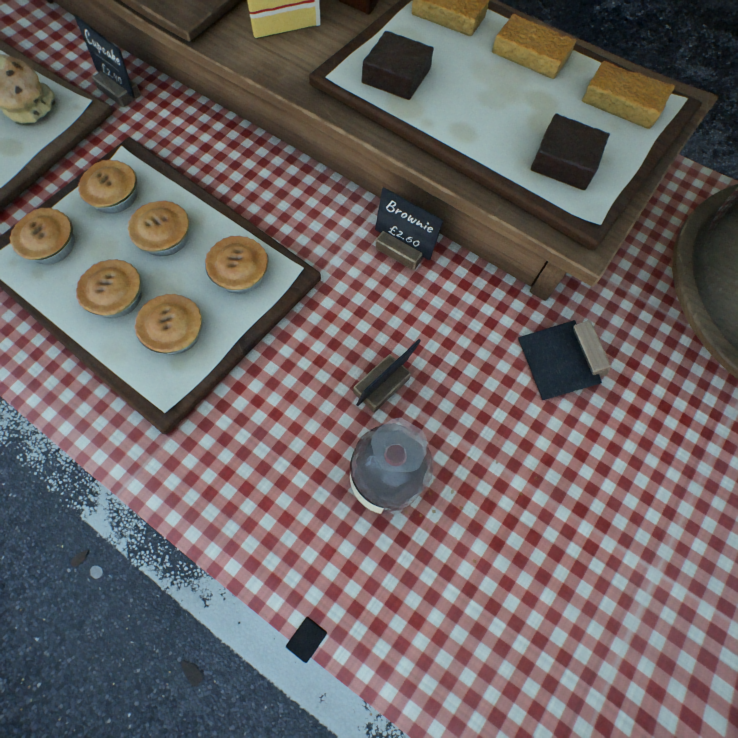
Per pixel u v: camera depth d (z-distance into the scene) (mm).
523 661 449
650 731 434
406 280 589
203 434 518
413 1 584
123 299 527
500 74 563
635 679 446
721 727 438
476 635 456
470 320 572
